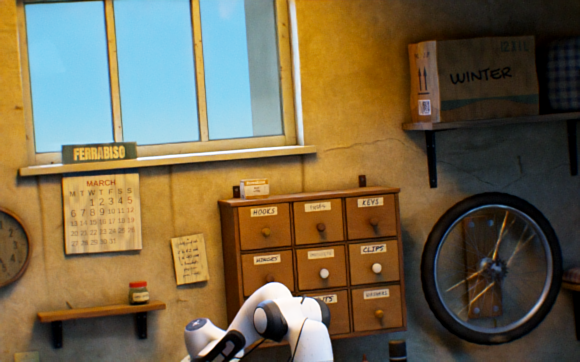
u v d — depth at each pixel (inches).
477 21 208.91
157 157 197.22
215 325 200.19
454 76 197.63
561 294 213.55
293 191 202.53
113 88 199.59
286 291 170.84
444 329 208.95
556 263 208.15
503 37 199.77
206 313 199.82
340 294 197.18
